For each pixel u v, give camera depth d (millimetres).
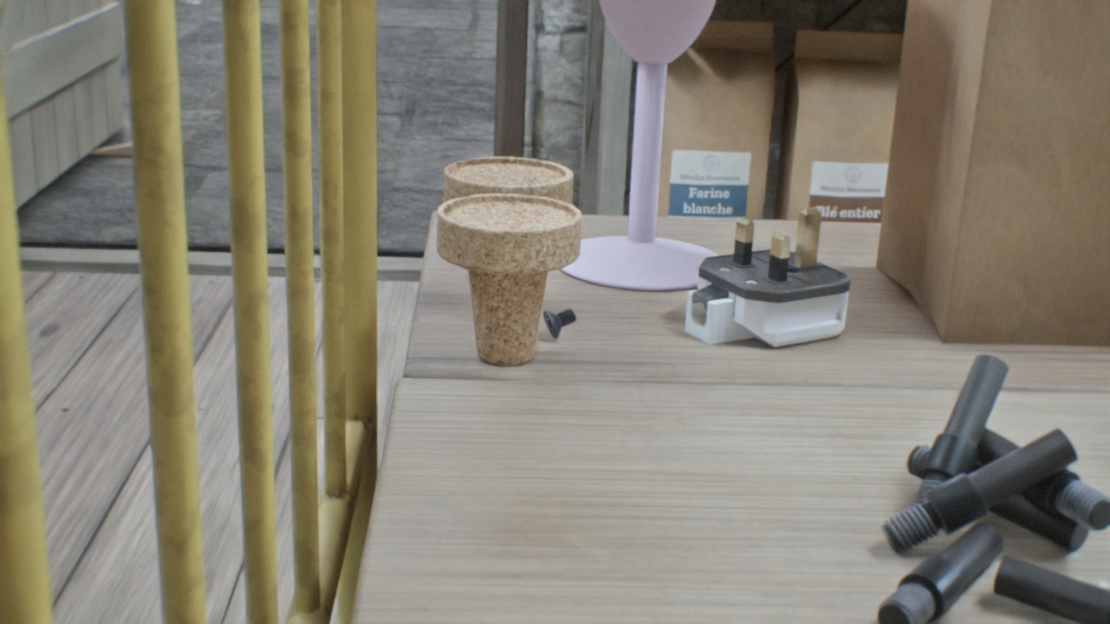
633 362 491
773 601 340
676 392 467
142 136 218
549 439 427
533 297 474
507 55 2552
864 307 561
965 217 506
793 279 518
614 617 330
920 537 360
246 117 296
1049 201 505
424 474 400
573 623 327
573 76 2479
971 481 360
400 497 386
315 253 2775
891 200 597
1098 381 491
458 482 396
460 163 542
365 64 520
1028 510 374
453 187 517
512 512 380
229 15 289
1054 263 513
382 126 3930
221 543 1610
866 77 2211
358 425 562
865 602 341
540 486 395
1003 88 491
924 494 364
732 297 510
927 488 377
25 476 154
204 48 5177
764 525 378
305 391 402
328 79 450
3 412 149
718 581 348
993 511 383
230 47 291
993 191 503
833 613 336
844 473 412
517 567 351
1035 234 509
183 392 234
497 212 480
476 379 476
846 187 2236
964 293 516
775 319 507
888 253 601
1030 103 493
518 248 452
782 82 2497
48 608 161
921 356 509
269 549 332
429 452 414
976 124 495
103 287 2478
